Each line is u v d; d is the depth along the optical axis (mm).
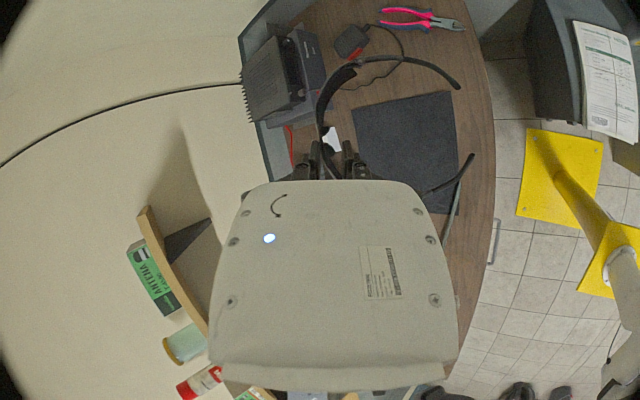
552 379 713
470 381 1472
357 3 327
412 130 382
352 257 70
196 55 424
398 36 316
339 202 96
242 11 372
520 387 939
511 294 1031
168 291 328
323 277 64
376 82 394
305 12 418
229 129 538
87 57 196
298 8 426
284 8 412
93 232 287
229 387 447
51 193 193
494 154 291
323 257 70
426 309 55
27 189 129
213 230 529
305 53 412
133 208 367
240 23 426
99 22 139
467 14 211
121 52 267
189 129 455
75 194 248
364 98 429
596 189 484
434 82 316
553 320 778
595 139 426
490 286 1145
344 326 51
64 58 131
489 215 332
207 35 422
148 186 393
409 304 56
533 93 616
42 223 171
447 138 340
